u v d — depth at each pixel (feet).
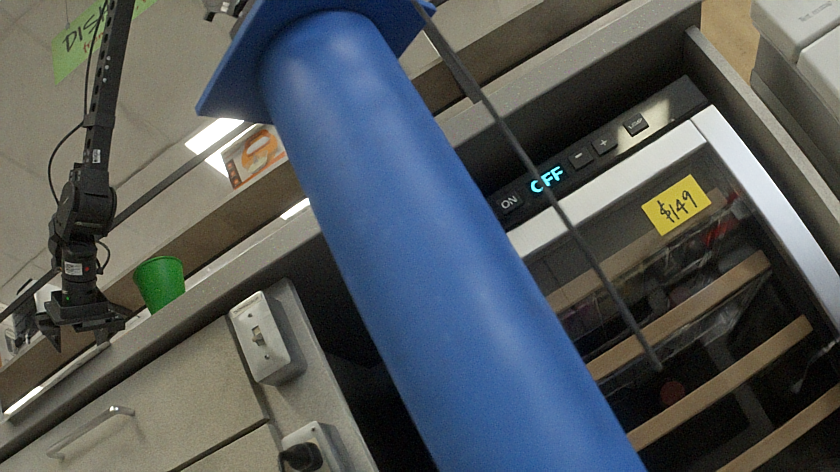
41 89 8.536
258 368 2.608
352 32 1.830
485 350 1.384
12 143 8.972
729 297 2.691
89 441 2.853
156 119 10.322
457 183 1.620
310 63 1.764
